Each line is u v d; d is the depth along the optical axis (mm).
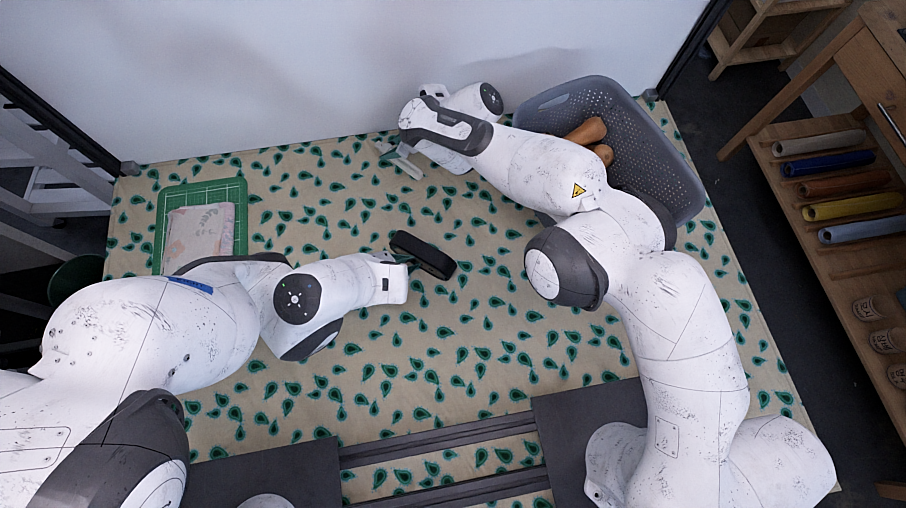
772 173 1776
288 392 920
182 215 1041
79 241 1825
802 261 1846
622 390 889
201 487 811
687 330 464
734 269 1042
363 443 850
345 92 1018
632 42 1038
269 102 1004
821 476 493
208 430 890
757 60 2119
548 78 1101
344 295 608
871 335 1515
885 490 1493
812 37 2040
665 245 569
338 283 600
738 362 480
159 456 273
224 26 809
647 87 1208
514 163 616
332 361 946
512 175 620
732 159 2034
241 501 804
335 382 930
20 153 1356
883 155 1819
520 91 1127
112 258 1026
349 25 855
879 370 1486
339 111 1073
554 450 845
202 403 909
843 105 1990
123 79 875
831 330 1736
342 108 1066
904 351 1433
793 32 2174
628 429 807
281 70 926
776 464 493
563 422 864
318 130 1124
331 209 1084
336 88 1002
